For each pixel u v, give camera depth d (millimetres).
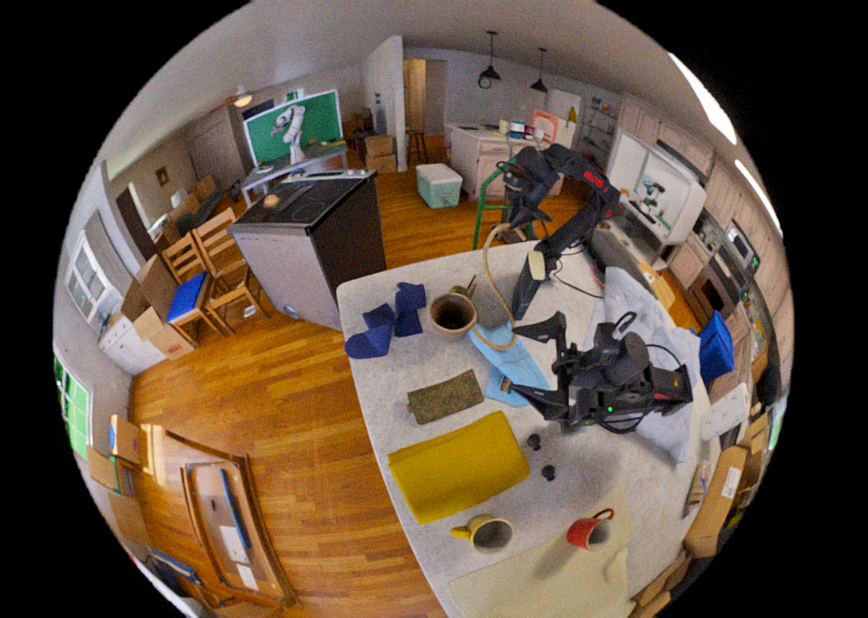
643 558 221
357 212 1313
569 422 511
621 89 1185
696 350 516
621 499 385
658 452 433
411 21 807
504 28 758
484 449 510
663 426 435
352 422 1420
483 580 324
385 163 3138
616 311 670
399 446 525
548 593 260
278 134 2098
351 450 1325
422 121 4549
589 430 517
